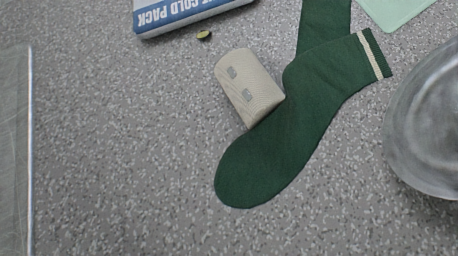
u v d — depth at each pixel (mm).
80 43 372
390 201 258
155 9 358
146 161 292
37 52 371
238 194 269
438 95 299
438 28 340
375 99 304
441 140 277
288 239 250
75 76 349
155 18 351
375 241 244
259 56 341
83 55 363
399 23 346
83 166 295
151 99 326
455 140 276
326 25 350
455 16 346
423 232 244
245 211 263
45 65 360
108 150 301
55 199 282
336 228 251
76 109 327
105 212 272
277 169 271
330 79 315
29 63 359
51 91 341
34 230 269
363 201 259
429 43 331
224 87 289
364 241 245
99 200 278
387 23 347
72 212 275
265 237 252
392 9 357
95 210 274
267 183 269
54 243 263
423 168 253
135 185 282
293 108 300
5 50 372
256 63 301
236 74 284
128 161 294
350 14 358
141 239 259
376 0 365
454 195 224
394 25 345
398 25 345
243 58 297
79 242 262
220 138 298
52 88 343
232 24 367
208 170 283
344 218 254
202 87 328
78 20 392
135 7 363
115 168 292
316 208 260
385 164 273
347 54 329
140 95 329
